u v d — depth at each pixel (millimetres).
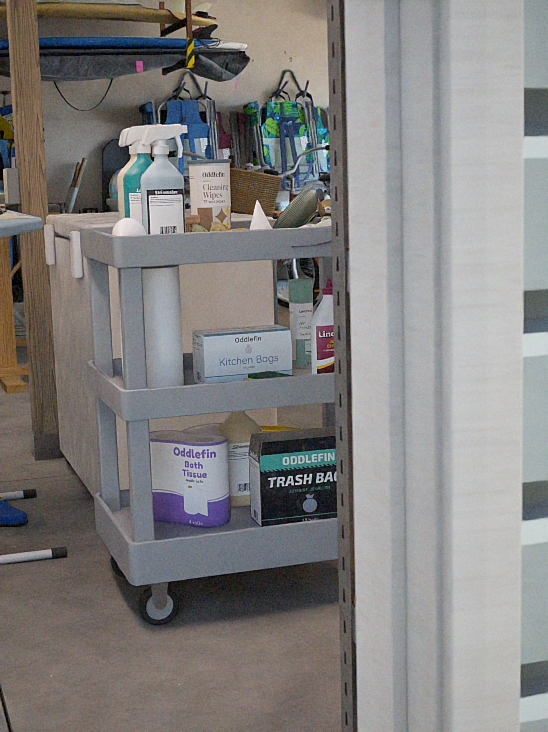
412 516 811
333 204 1323
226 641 2566
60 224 3762
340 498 1375
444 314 755
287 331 2797
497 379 762
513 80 735
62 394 4021
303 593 2841
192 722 2193
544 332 796
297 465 2780
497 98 733
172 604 2669
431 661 800
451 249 743
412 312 786
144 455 2559
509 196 746
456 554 776
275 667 2425
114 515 2925
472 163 736
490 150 737
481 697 795
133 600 2826
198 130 10074
